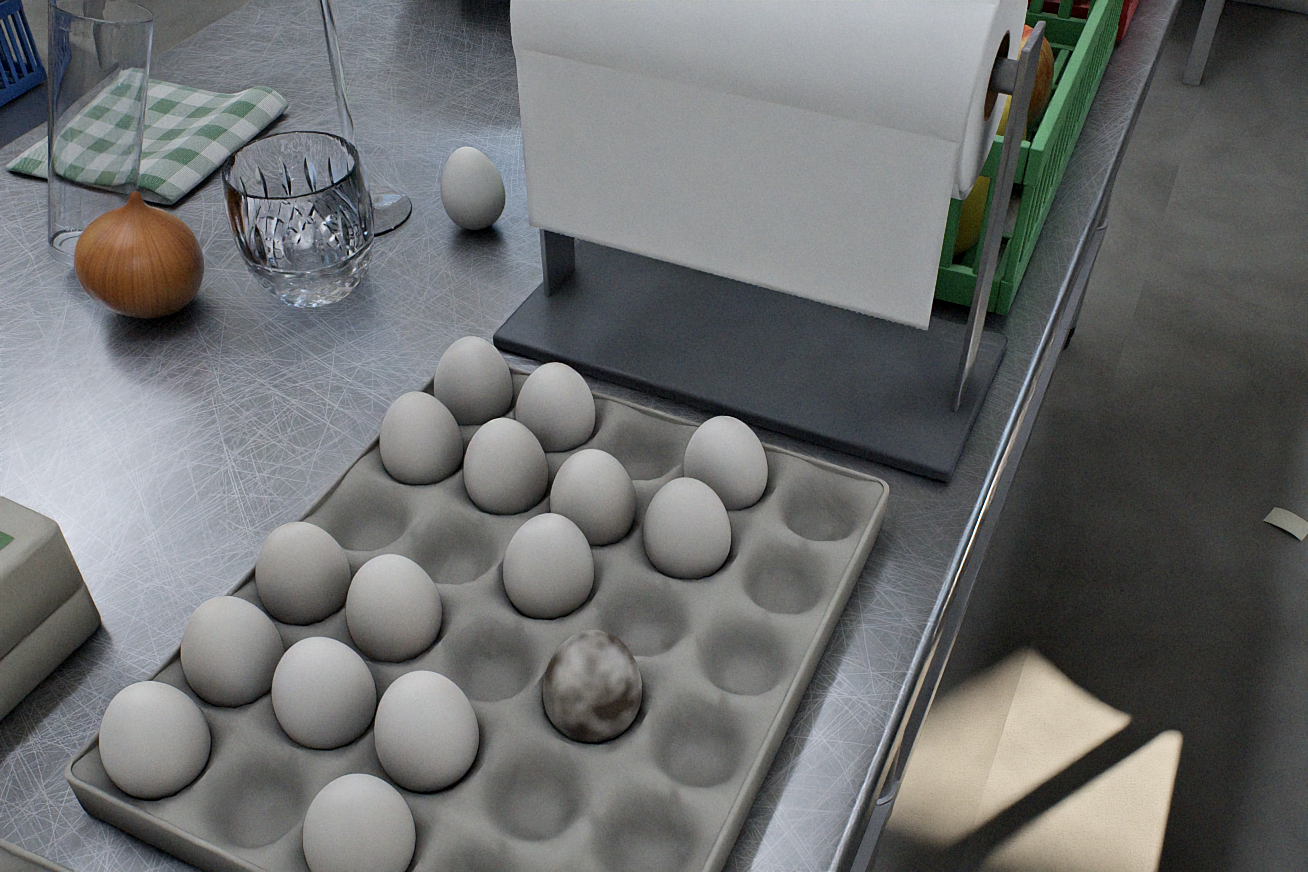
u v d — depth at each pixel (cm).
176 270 75.1
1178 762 157.5
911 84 55.2
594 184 66.1
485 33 108.2
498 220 86.2
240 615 53.2
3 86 237.2
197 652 52.6
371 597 54.3
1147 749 158.9
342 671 51.5
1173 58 304.0
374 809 46.4
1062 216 86.7
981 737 160.3
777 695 54.0
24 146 93.8
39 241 84.3
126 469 67.9
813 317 76.4
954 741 159.9
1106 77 102.3
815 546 60.7
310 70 103.0
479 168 81.9
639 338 74.8
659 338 74.8
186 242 76.0
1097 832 150.3
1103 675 167.5
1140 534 186.7
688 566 58.9
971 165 59.4
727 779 52.0
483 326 77.4
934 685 135.7
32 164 90.6
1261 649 170.7
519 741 52.5
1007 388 73.0
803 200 61.2
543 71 63.0
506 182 89.9
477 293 79.9
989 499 68.3
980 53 53.8
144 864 50.7
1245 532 187.0
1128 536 186.4
